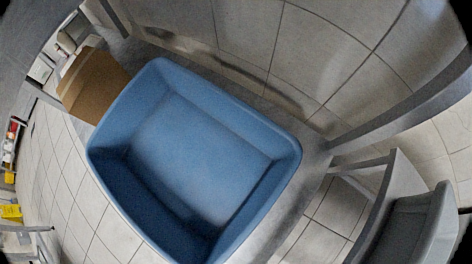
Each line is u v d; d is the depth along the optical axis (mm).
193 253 320
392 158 237
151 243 269
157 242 277
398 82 181
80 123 557
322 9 195
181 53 704
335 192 630
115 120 403
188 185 453
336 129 473
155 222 342
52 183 715
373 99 269
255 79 551
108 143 417
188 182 456
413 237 87
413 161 255
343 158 585
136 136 509
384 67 189
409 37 99
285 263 551
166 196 446
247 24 344
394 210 181
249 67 509
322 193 636
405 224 127
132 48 659
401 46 126
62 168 747
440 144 131
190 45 592
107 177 344
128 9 534
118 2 500
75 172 733
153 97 495
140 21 601
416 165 248
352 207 595
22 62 76
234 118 420
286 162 342
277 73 449
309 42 283
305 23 248
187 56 699
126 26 737
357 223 564
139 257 582
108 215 652
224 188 446
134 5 483
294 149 317
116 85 508
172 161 477
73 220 631
